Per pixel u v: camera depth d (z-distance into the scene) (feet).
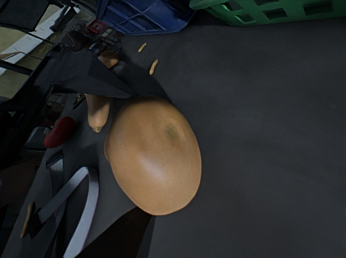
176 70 0.500
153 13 0.631
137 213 0.187
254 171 0.196
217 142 0.252
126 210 0.276
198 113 0.319
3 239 3.155
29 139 3.354
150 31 0.952
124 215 0.187
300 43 0.275
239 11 0.358
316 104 0.201
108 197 0.324
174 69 0.513
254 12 0.340
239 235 0.167
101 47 9.433
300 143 0.185
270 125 0.219
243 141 0.228
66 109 1.225
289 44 0.289
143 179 0.172
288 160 0.182
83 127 0.703
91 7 9.867
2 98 11.395
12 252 0.413
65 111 1.198
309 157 0.173
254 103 0.256
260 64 0.301
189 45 0.562
